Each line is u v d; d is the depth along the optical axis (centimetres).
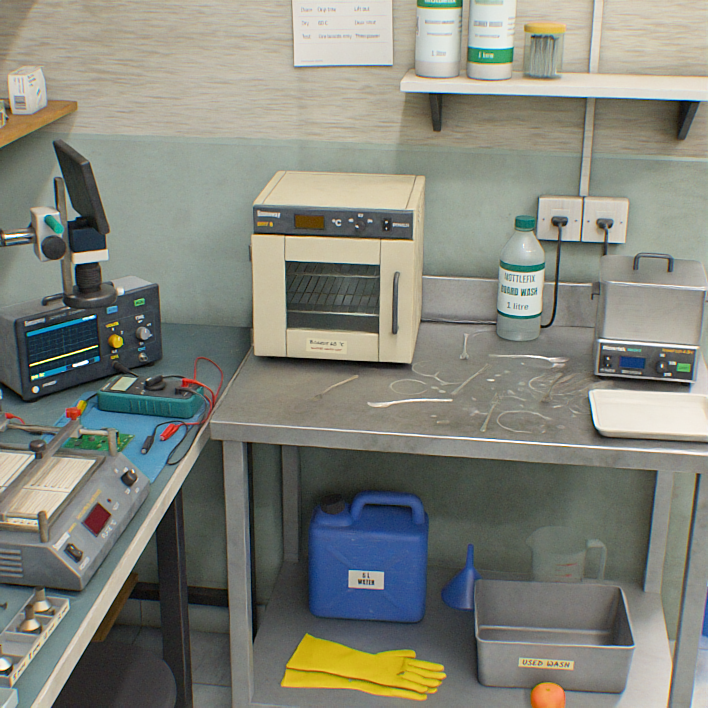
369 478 264.4
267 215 212.2
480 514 263.8
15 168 249.6
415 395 209.8
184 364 233.0
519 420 200.4
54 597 154.8
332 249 212.8
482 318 244.4
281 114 237.5
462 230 240.9
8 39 239.8
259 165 242.0
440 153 235.9
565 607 241.5
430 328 240.9
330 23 229.4
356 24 228.7
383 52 229.7
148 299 226.2
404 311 215.5
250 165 242.2
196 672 270.2
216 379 226.2
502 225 239.4
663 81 216.9
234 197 245.2
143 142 243.7
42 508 164.2
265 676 229.3
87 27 236.7
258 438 199.3
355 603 244.2
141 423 207.1
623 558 262.7
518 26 225.1
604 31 223.2
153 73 238.2
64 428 176.5
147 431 204.1
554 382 214.1
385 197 217.4
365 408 204.5
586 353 228.8
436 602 253.0
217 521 273.9
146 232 250.7
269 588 278.6
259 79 235.6
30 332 210.2
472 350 229.9
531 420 200.4
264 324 219.7
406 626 244.8
